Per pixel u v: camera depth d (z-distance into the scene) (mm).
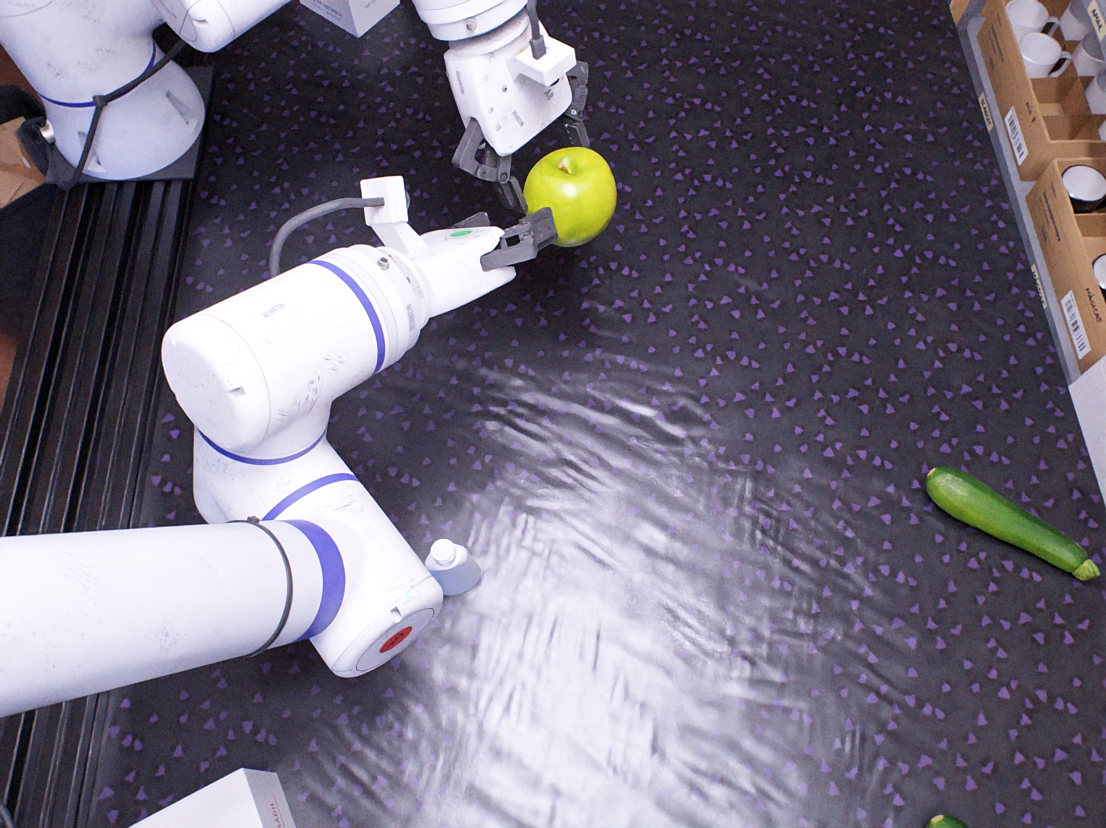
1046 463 1045
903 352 1109
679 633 964
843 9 1365
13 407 1041
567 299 1146
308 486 669
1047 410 1074
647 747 915
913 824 882
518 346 1117
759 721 925
